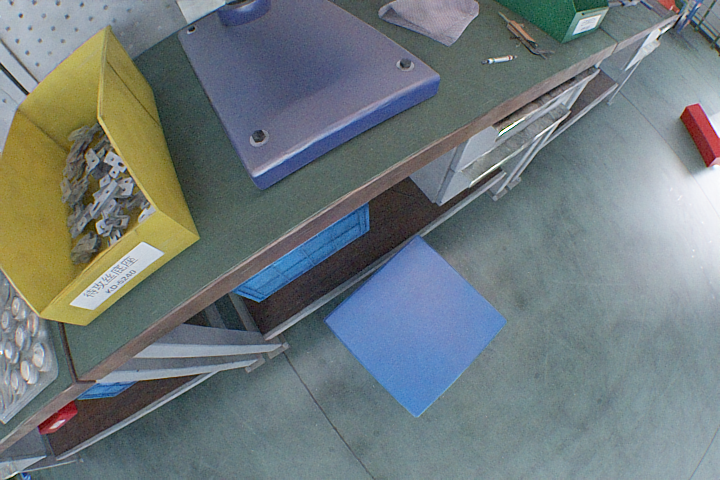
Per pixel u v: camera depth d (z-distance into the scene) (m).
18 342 0.229
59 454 0.611
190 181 0.321
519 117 0.409
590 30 0.433
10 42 0.209
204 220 0.300
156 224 0.233
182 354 0.455
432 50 0.393
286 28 0.376
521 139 0.577
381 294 0.610
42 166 0.274
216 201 0.308
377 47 0.345
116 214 0.269
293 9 0.401
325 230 0.758
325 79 0.323
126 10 0.363
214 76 0.342
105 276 0.228
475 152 0.514
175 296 0.269
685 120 1.352
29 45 0.251
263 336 0.847
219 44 0.375
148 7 0.392
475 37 0.410
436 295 0.604
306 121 0.298
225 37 0.382
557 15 0.379
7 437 0.172
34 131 0.267
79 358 0.239
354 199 0.321
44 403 0.209
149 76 0.419
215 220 0.300
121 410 0.735
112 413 0.726
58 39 0.296
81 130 0.327
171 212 0.249
